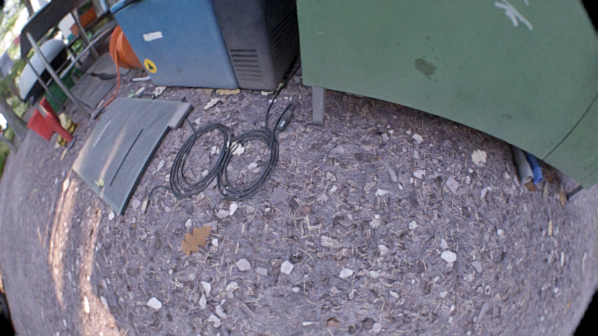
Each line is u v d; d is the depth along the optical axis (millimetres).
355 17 242
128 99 666
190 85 623
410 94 323
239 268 349
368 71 318
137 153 503
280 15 436
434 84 283
